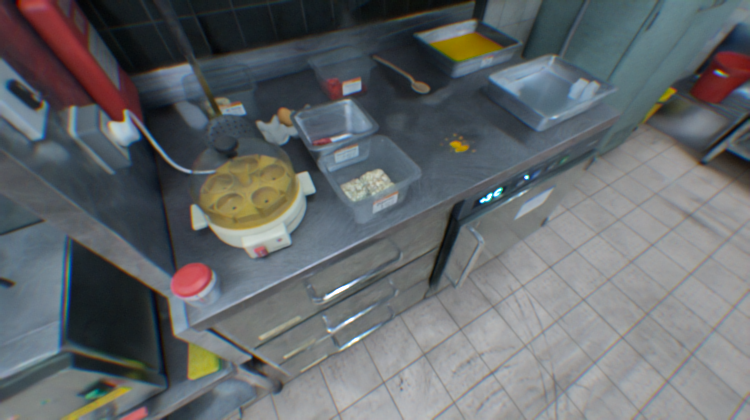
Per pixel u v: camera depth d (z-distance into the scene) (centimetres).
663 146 223.1
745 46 212.6
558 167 95.4
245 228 52.3
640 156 215.4
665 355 132.3
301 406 117.5
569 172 98.2
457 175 72.7
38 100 34.3
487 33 115.0
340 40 101.8
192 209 57.3
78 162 40.9
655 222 178.4
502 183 78.6
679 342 135.9
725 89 204.5
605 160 211.8
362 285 79.7
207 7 79.0
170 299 56.2
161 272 50.9
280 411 116.3
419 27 114.5
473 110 90.0
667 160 213.4
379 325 101.7
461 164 75.2
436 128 84.1
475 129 84.2
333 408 117.3
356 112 73.8
